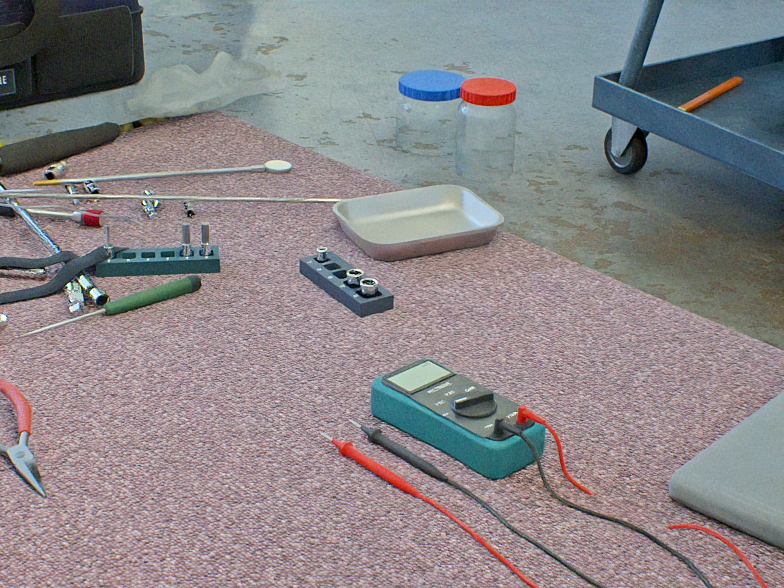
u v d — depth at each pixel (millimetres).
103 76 2128
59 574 1163
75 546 1194
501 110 2123
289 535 1214
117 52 2123
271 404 1393
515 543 1212
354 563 1184
